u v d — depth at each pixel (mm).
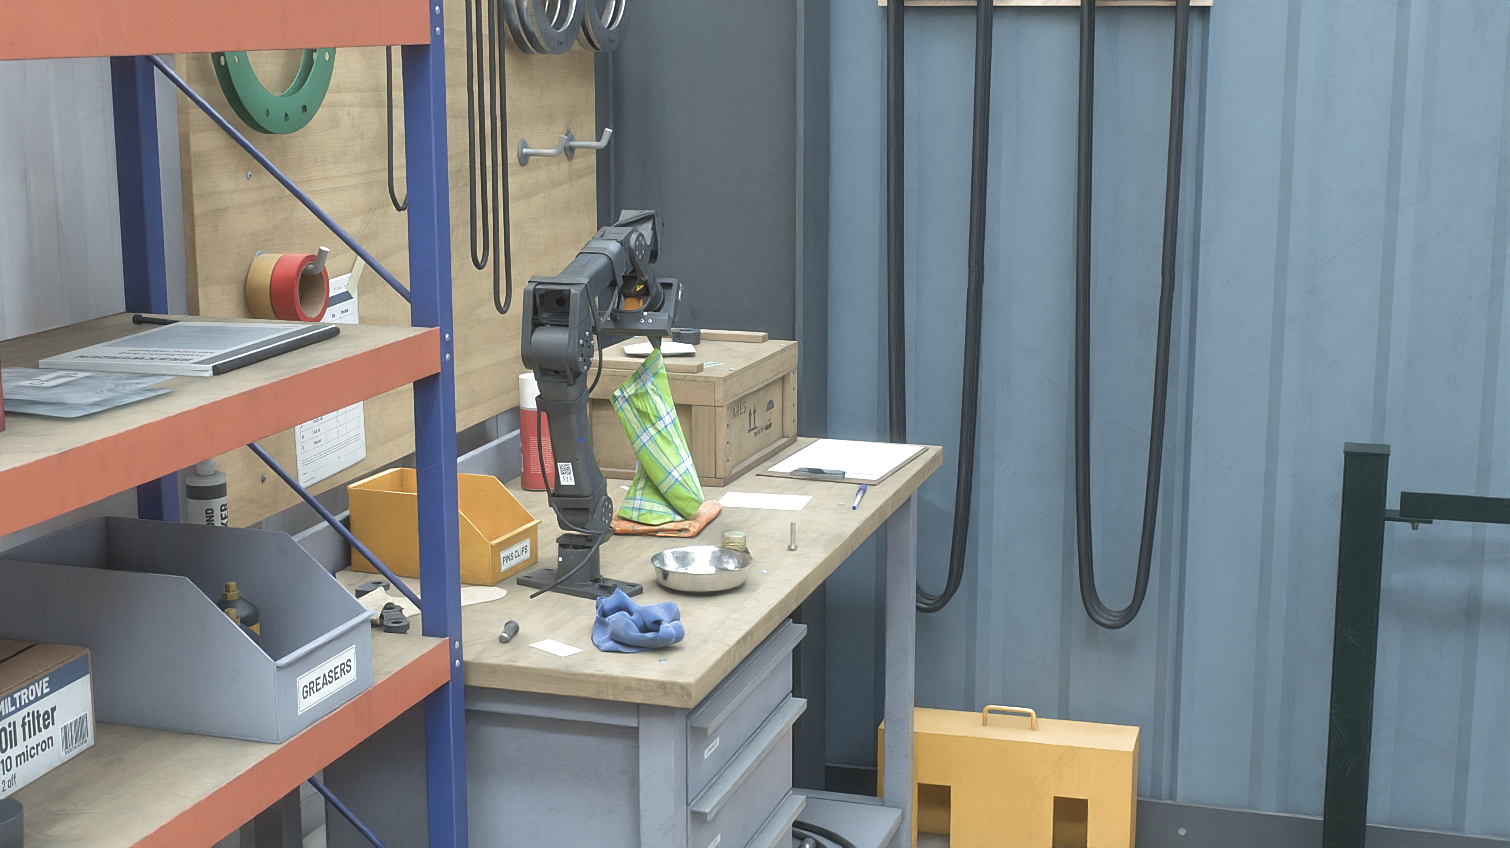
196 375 2214
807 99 4054
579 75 3971
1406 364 3994
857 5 4191
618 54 4219
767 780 3108
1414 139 3910
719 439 3647
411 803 2871
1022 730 4233
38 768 2142
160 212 2671
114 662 2294
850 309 4318
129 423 1962
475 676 2699
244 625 2308
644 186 4257
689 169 4221
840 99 4238
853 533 3364
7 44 1727
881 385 4324
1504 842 4106
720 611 2914
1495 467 3980
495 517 3183
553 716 2727
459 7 3452
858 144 4245
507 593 3004
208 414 2056
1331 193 3985
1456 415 3995
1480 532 4016
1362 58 3921
